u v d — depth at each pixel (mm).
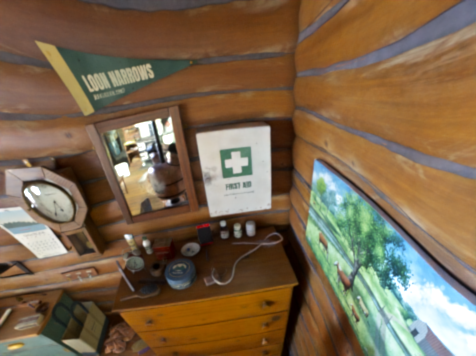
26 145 758
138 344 1453
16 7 574
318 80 597
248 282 984
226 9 602
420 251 355
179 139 849
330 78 535
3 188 854
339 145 585
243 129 769
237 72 714
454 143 277
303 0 600
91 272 1289
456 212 284
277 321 1189
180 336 1153
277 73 732
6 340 1077
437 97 288
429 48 304
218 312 1036
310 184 905
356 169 539
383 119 386
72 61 624
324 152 720
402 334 414
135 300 946
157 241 1109
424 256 345
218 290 963
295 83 758
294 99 811
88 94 677
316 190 779
